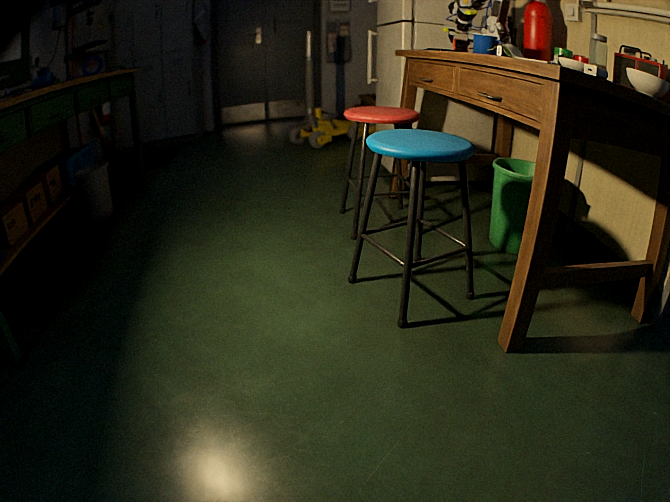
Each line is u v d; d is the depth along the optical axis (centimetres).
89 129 253.9
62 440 75.6
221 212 183.4
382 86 204.7
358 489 73.8
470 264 119.3
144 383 94.2
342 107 388.1
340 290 129.3
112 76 166.2
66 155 203.0
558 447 79.7
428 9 152.5
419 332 112.8
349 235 161.1
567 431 83.1
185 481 72.5
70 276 138.8
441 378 98.5
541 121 78.8
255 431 84.6
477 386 96.1
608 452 76.7
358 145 287.6
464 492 72.6
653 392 90.3
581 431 82.6
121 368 97.9
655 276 106.0
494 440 82.7
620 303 125.6
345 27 334.5
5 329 86.8
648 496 64.9
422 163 117.1
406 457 80.0
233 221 174.1
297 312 119.8
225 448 80.4
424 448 81.8
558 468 75.1
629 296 129.5
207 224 172.6
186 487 71.4
